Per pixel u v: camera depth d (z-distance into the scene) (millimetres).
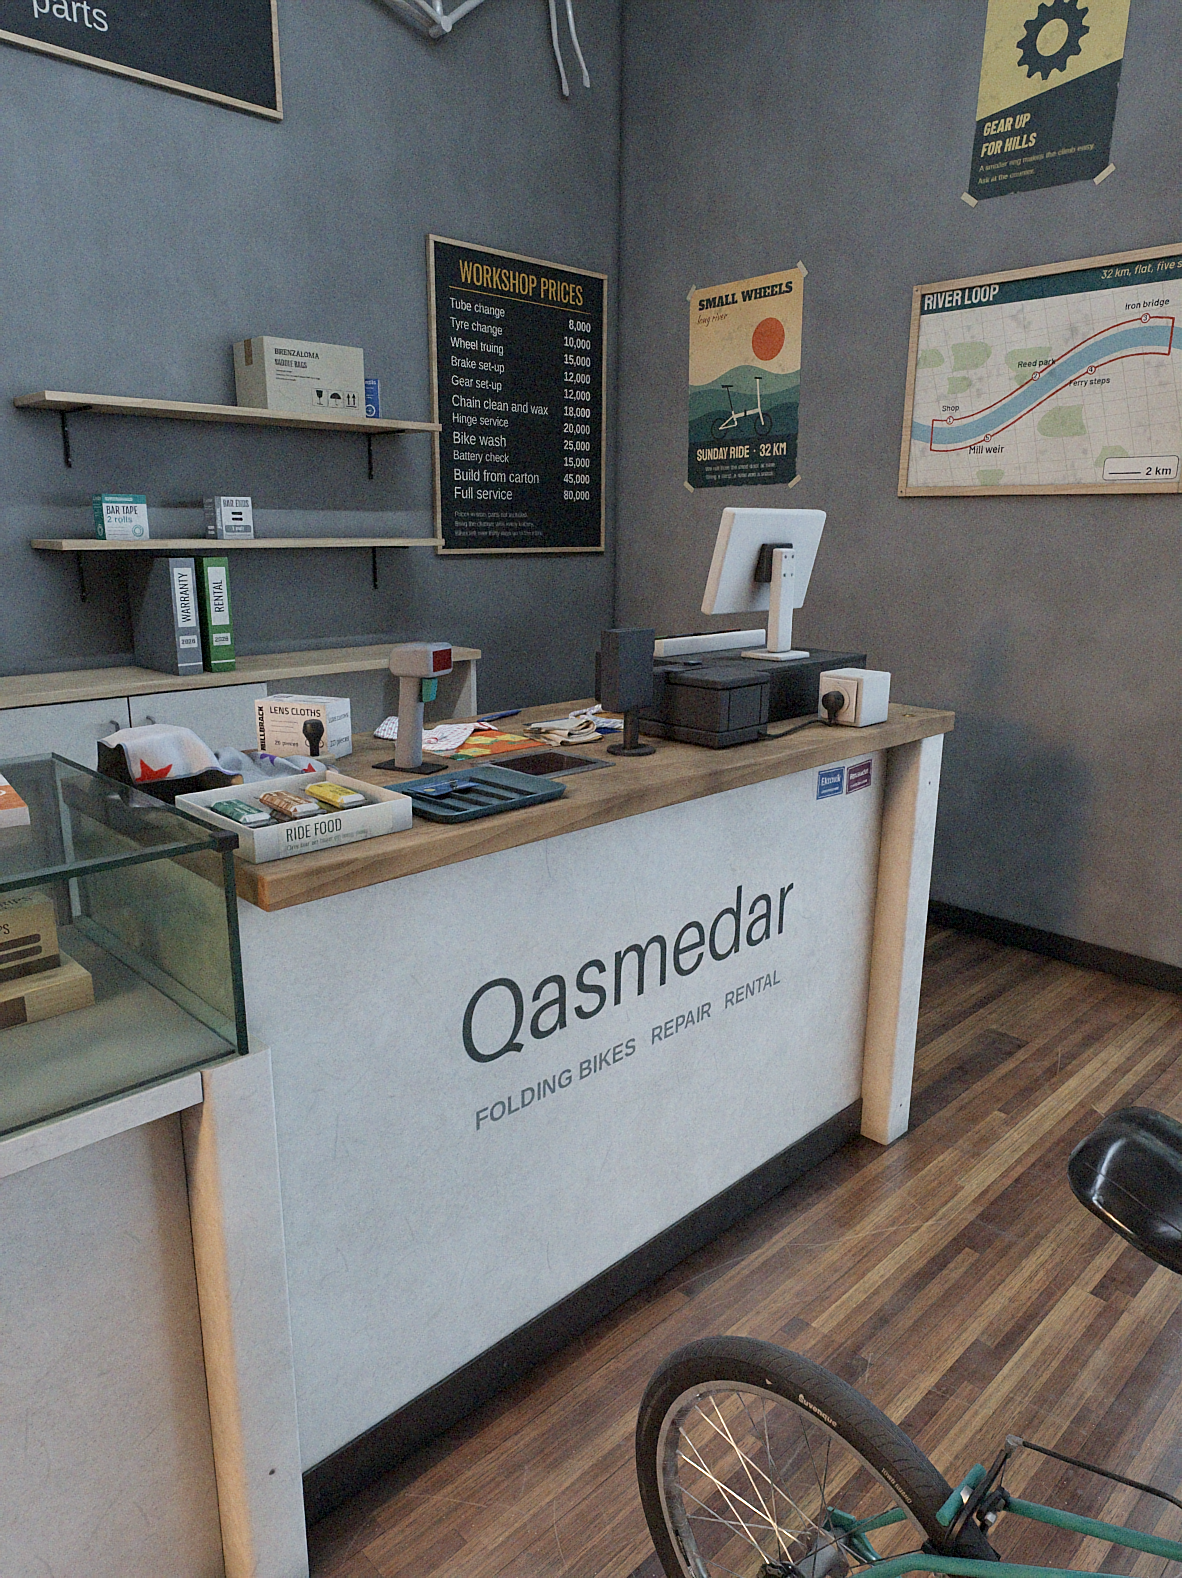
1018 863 3363
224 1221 1170
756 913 1918
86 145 2769
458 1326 1565
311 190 3212
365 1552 1392
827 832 2039
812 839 2005
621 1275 1819
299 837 1193
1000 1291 1876
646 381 4118
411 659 1537
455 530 3790
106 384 2908
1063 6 2865
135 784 1366
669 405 4057
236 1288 1197
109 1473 1205
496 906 1466
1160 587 2935
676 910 1751
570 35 3770
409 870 1248
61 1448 1158
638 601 4341
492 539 3914
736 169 3675
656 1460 1251
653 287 4018
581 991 1621
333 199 3266
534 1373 1687
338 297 3336
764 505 3823
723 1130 1972
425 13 3368
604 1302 1799
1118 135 2824
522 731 1910
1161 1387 1670
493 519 3900
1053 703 3199
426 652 1524
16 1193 1073
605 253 4065
